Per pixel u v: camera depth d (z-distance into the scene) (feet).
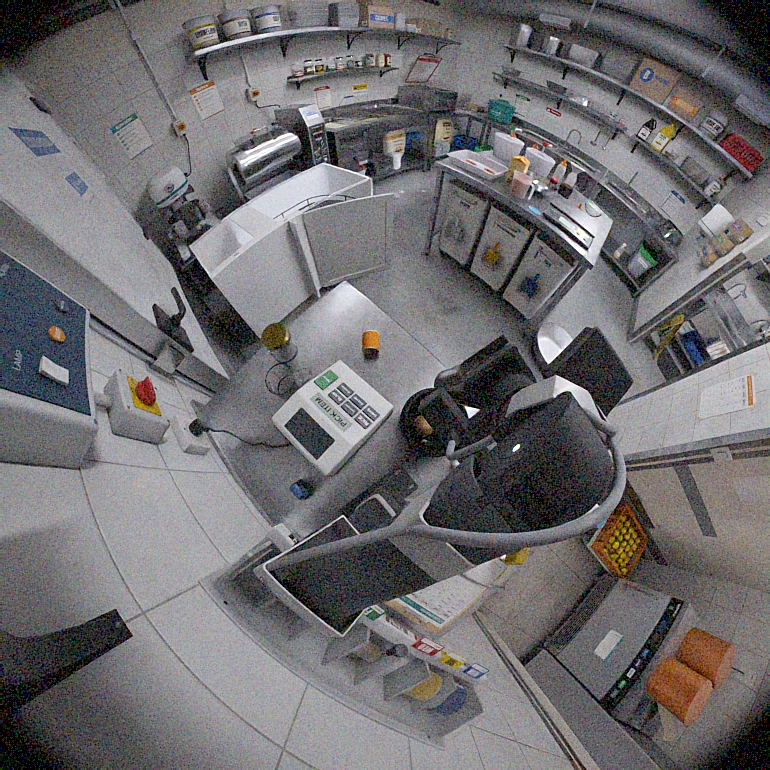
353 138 5.018
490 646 2.128
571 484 0.318
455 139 7.784
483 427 0.862
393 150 6.862
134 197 3.043
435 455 1.910
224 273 3.431
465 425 0.864
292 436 1.696
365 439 1.886
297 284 5.098
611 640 1.763
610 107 2.442
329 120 4.997
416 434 2.092
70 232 0.533
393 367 2.302
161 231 4.571
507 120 5.169
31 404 0.225
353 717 0.426
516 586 3.987
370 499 1.398
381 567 0.448
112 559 0.368
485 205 3.971
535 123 5.083
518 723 0.586
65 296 0.469
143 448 0.974
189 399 2.032
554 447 0.332
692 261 2.794
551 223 3.061
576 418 0.336
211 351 2.860
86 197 0.764
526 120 5.227
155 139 2.295
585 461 0.314
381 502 1.371
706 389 1.665
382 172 6.932
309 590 0.503
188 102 2.089
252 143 3.610
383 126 4.979
